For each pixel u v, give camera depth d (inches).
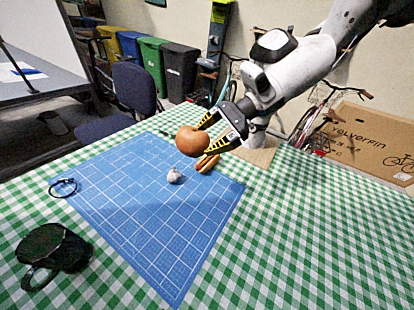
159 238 16.79
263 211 21.25
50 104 94.63
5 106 42.33
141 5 107.02
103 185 20.45
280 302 14.44
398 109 74.95
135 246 15.92
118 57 62.15
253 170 26.90
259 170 27.13
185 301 13.54
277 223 20.25
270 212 21.30
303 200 23.68
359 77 75.12
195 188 22.25
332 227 21.01
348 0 12.04
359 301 15.39
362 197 26.01
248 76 11.05
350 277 16.85
